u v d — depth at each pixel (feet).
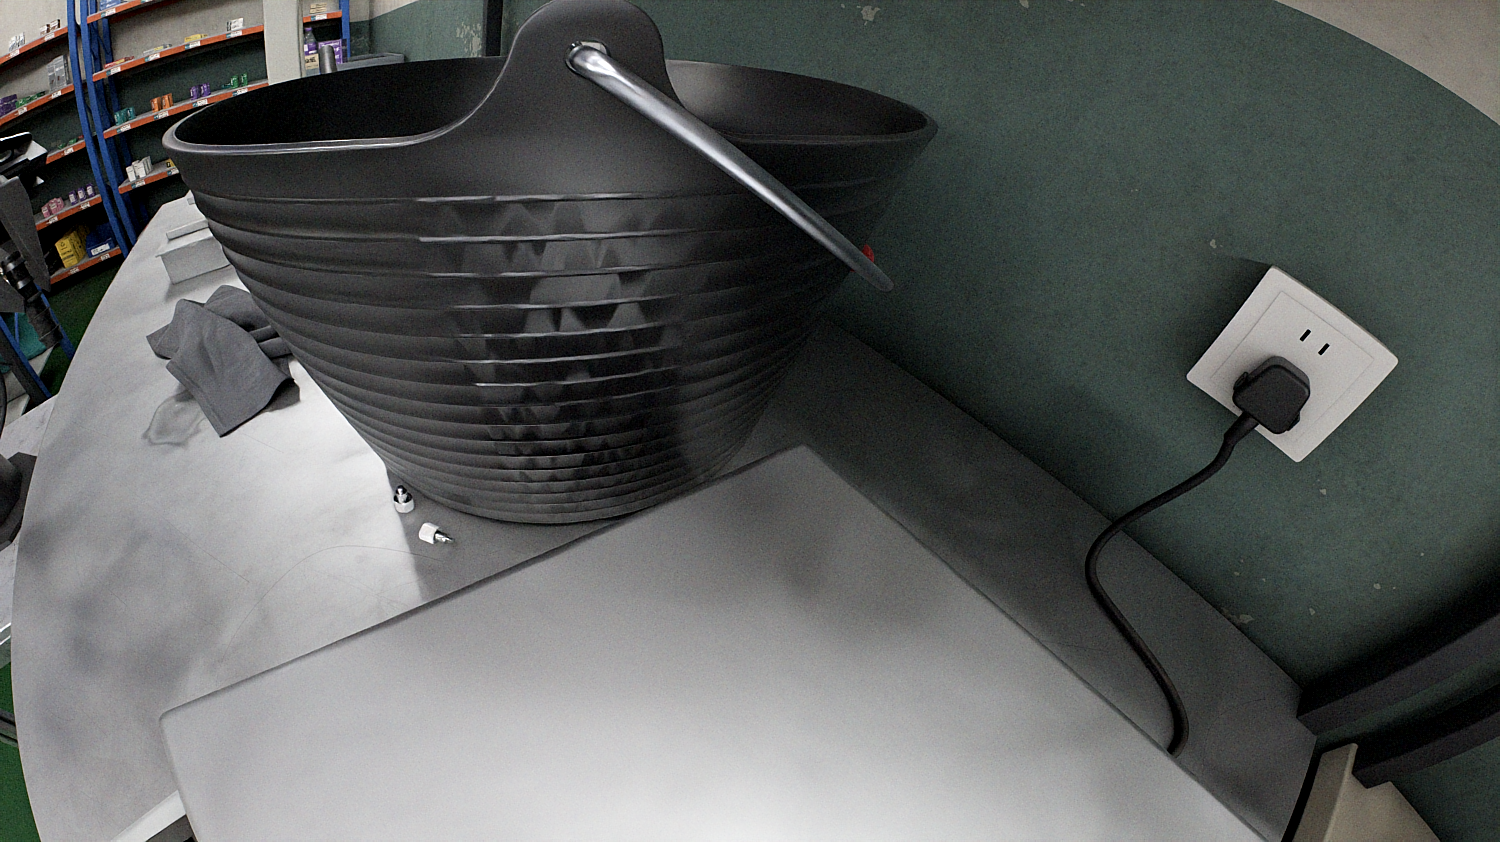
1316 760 0.788
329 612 0.666
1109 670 0.823
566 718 0.346
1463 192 0.334
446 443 0.609
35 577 0.449
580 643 0.395
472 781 0.292
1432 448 0.526
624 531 0.485
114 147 4.415
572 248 0.386
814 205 0.465
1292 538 0.810
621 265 0.419
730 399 0.728
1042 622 0.891
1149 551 1.104
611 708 0.360
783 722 0.374
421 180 0.296
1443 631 0.478
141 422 0.802
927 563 0.514
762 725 0.370
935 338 1.358
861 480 1.094
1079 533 1.080
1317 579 0.775
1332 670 0.758
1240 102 0.582
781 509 0.537
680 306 0.494
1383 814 0.496
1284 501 0.809
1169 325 0.892
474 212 0.332
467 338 0.444
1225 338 0.733
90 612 0.478
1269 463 0.817
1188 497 0.986
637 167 0.336
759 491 0.550
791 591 0.467
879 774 0.349
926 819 0.322
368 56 5.279
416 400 0.524
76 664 0.400
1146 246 0.860
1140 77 0.692
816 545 0.511
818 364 1.380
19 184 0.264
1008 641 0.457
